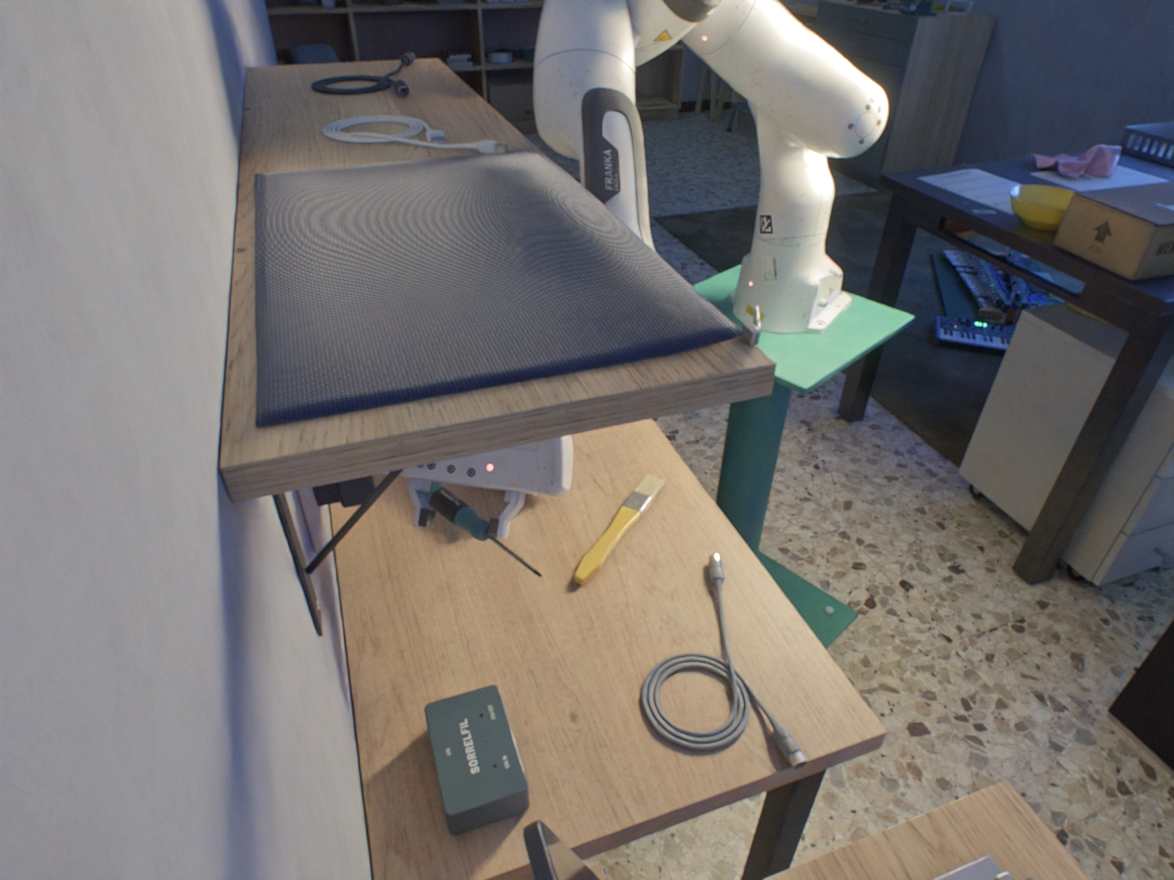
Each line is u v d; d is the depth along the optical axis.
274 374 0.364
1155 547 1.700
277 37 4.633
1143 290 1.349
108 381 0.197
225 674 0.255
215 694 0.237
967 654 1.628
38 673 0.129
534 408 0.347
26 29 0.189
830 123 0.964
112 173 0.242
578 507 0.893
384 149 0.702
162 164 0.326
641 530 0.862
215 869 0.202
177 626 0.213
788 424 2.340
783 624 0.752
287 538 0.479
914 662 1.609
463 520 0.720
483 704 0.634
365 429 0.332
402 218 0.546
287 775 0.325
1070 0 3.494
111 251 0.223
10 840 0.111
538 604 0.769
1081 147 3.581
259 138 0.729
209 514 0.279
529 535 0.853
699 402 0.381
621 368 0.378
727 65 0.957
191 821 0.191
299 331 0.397
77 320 0.183
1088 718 1.503
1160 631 1.686
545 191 0.565
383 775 0.617
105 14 0.278
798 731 0.655
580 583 0.789
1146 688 1.405
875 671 1.589
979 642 1.655
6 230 0.153
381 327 0.406
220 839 0.212
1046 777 1.400
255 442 0.323
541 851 0.273
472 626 0.745
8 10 0.180
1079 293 1.549
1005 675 1.585
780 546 1.895
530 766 0.625
